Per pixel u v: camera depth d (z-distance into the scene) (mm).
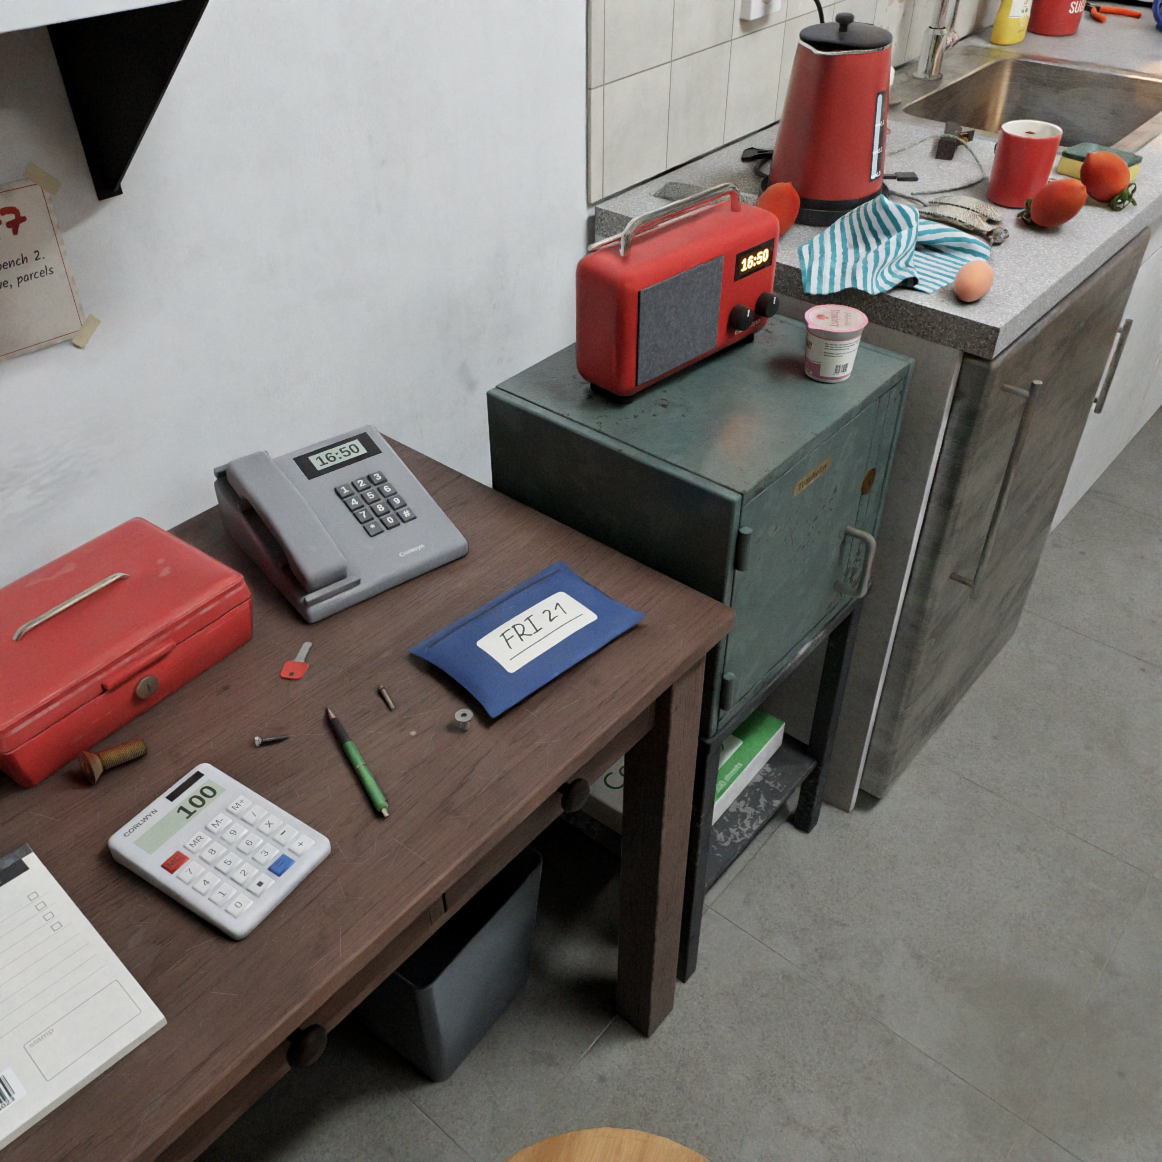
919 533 1486
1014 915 1694
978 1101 1474
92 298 1050
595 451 1153
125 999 765
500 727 975
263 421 1268
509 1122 1449
